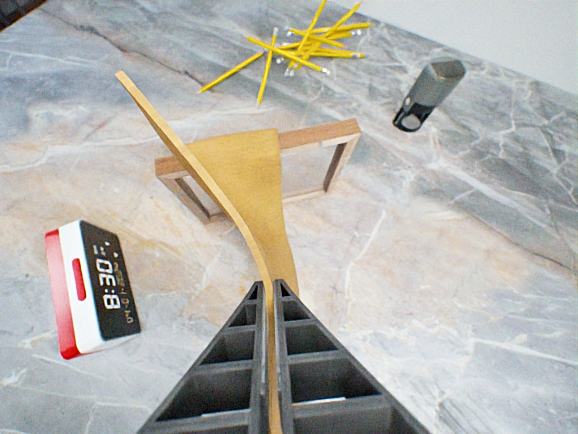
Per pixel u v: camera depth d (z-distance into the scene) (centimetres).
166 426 5.8
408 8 52.7
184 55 51.9
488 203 40.8
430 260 37.2
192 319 33.6
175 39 53.6
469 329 33.9
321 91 49.0
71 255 28.1
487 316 34.5
